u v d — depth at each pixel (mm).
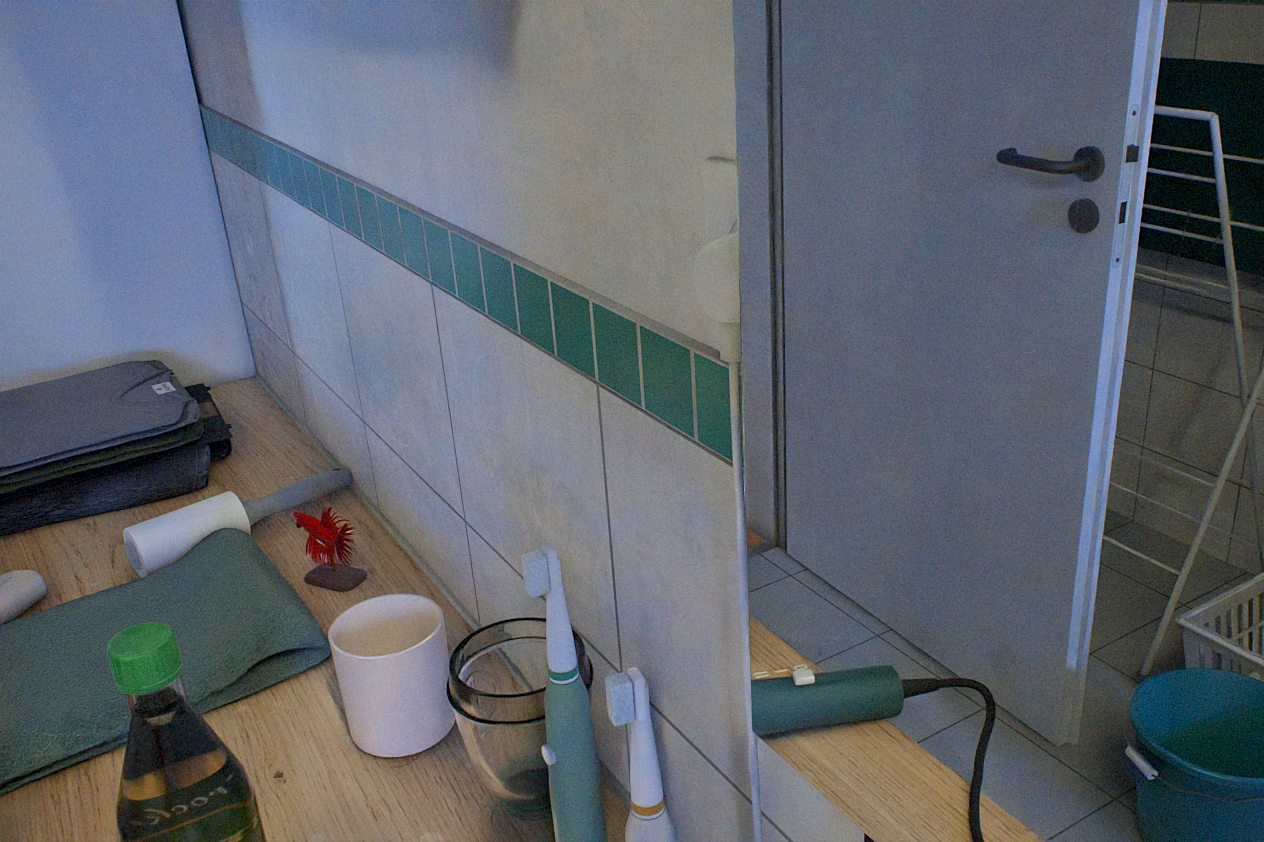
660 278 568
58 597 1045
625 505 654
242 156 1272
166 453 1244
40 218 1352
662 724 691
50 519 1166
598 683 765
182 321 1475
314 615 948
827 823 553
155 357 1472
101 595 999
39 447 1144
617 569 688
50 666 911
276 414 1409
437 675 806
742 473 506
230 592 961
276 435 1351
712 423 546
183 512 1072
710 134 498
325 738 841
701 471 568
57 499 1175
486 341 775
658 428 595
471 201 753
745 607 535
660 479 608
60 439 1158
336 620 818
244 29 1147
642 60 529
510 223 708
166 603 984
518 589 854
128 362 1360
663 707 683
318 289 1136
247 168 1267
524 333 715
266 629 903
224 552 1013
